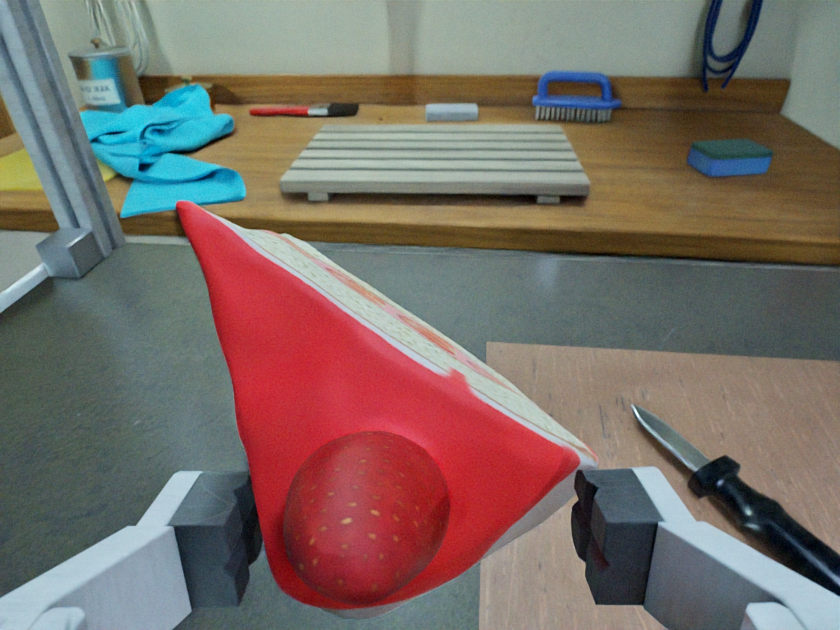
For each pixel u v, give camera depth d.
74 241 0.514
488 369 0.151
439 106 1.043
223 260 0.092
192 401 0.378
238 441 0.346
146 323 0.458
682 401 0.367
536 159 0.740
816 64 0.996
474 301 0.477
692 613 0.080
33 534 0.292
